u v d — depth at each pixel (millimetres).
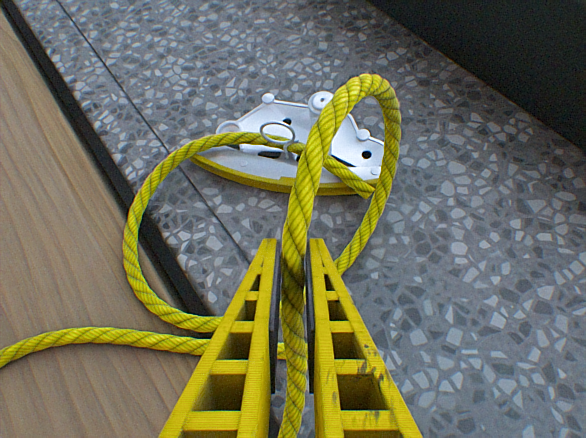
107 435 170
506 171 209
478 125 225
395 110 160
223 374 69
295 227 107
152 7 305
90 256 211
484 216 198
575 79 191
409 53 256
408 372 169
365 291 187
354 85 121
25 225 225
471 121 226
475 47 227
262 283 95
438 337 174
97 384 181
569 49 185
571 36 181
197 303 229
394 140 174
